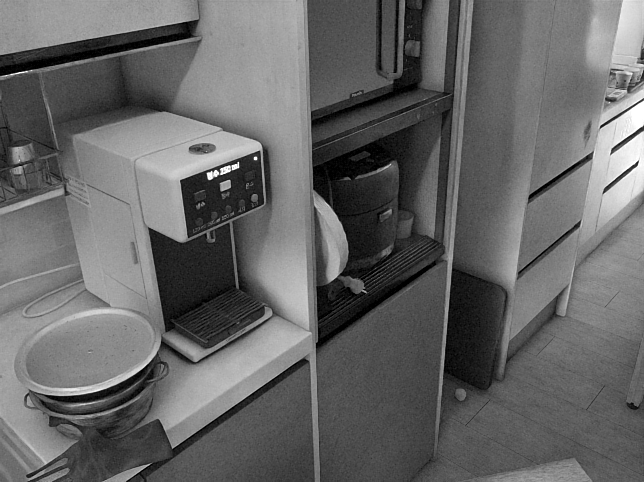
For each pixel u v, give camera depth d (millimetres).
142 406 1171
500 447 2254
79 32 1117
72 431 1132
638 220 3769
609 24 2282
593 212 3131
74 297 1576
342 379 1599
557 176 2464
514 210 2237
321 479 1670
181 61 1387
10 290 1523
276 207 1347
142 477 1193
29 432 1174
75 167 1366
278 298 1463
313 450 1599
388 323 1688
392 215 1626
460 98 1620
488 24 2054
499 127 2160
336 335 1542
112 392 1115
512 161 2173
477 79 2151
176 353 1368
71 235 1600
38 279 1568
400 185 1834
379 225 1592
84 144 1300
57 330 1216
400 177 1823
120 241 1349
